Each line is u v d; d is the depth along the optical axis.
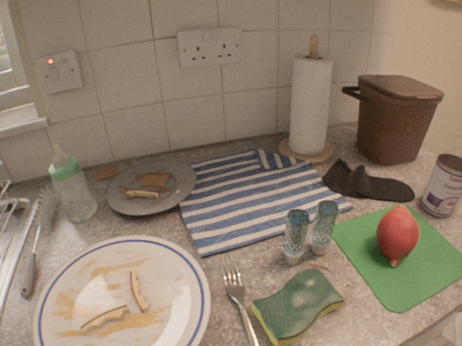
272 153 0.668
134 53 0.576
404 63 0.795
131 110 0.645
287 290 0.348
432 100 0.531
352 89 0.700
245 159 0.677
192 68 0.633
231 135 0.761
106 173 0.643
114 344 0.304
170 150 0.733
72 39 0.516
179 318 0.334
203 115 0.707
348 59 0.729
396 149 0.605
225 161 0.672
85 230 0.492
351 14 0.655
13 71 0.640
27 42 0.484
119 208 0.521
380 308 0.335
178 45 0.566
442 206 0.458
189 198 0.557
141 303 0.346
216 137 0.751
